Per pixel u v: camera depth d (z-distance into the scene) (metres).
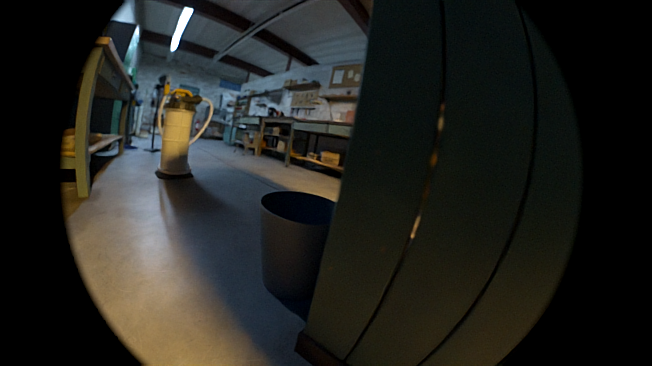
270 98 4.344
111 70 0.504
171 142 1.073
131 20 1.257
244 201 1.079
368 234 0.185
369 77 0.181
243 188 1.332
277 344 0.273
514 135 0.096
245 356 0.221
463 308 0.114
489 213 0.112
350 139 0.198
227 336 0.255
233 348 0.231
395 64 0.162
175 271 0.374
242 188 1.326
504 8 0.072
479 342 0.091
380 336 0.166
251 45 3.923
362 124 0.189
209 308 0.310
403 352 0.144
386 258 0.171
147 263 0.343
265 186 1.524
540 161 0.080
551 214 0.070
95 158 0.892
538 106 0.077
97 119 1.032
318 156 3.006
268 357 0.235
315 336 0.234
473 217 0.121
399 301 0.158
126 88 0.989
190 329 0.231
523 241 0.087
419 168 0.153
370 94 0.182
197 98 1.214
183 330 0.219
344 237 0.203
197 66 5.227
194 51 3.658
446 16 0.118
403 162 0.163
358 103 0.191
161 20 2.107
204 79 5.659
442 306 0.128
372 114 0.181
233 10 2.360
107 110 1.125
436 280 0.137
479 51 0.105
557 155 0.067
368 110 0.184
